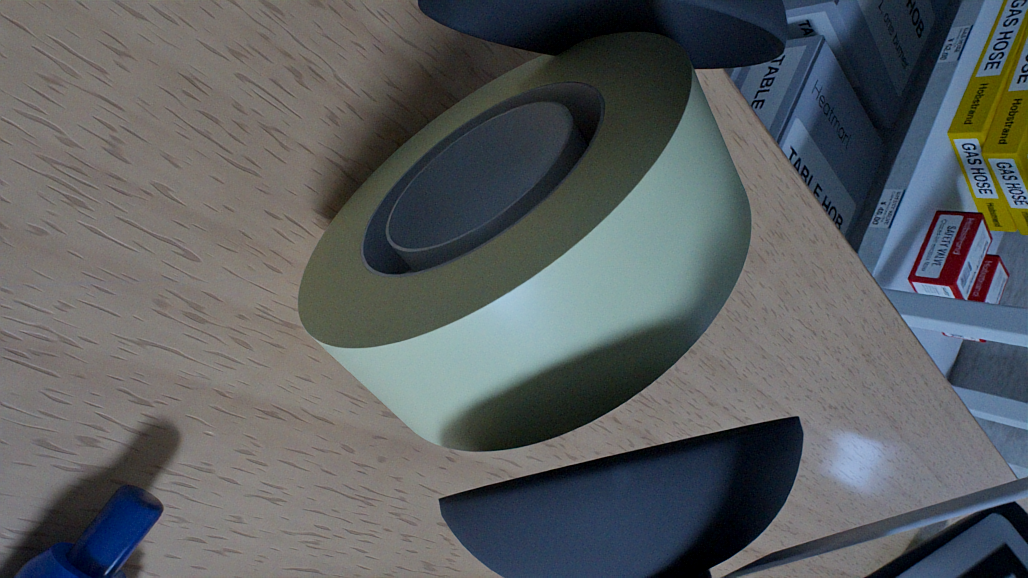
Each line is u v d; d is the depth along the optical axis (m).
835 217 1.179
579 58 0.087
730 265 0.070
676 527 0.056
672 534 0.056
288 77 0.092
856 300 0.207
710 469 0.055
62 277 0.080
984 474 0.320
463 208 0.096
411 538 0.118
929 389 0.257
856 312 0.208
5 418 0.079
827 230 0.188
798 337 0.189
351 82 0.097
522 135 0.090
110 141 0.080
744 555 0.192
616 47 0.083
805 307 0.189
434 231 0.093
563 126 0.084
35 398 0.080
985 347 1.033
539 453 0.134
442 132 0.097
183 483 0.093
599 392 0.067
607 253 0.059
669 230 0.062
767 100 1.073
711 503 0.056
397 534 0.116
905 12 1.202
